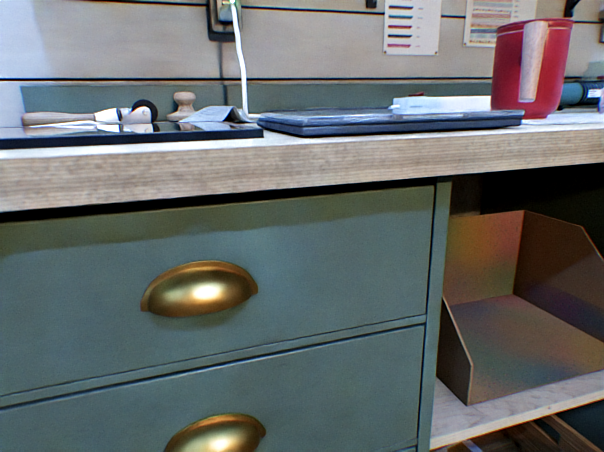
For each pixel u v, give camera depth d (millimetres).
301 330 416
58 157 274
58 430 367
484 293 914
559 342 749
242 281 370
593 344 742
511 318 834
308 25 897
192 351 386
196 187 307
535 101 523
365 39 944
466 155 372
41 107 771
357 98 954
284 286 397
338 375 446
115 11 784
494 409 597
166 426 398
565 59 518
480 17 1014
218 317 384
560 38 503
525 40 476
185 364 388
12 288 324
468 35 1017
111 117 695
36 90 762
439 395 627
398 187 411
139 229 342
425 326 467
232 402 414
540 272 860
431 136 357
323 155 330
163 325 370
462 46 1022
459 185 1116
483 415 586
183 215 349
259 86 880
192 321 378
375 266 423
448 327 623
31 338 339
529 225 874
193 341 383
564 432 884
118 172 288
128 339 364
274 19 873
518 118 419
